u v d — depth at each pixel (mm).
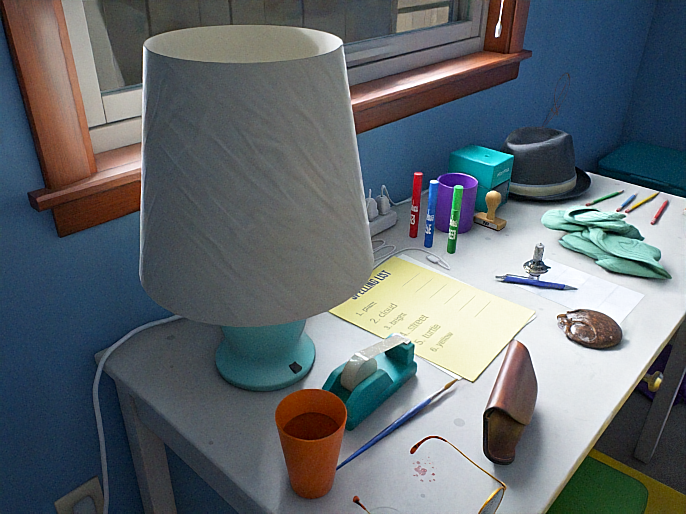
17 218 727
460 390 810
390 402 788
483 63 1381
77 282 817
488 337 908
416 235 1185
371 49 1166
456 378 818
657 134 2299
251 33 737
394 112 1203
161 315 948
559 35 1660
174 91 575
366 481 679
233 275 626
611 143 2337
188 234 621
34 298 779
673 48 2161
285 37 735
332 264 663
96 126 836
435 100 1298
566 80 1803
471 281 1050
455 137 1435
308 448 600
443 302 988
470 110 1442
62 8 683
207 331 914
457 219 1097
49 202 722
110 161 816
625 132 2376
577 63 1819
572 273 1077
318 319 945
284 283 637
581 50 1807
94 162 775
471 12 1431
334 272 668
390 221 1213
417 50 1327
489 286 1037
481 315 958
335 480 680
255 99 565
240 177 589
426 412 774
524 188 1348
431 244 1150
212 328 921
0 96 667
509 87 1549
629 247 1077
